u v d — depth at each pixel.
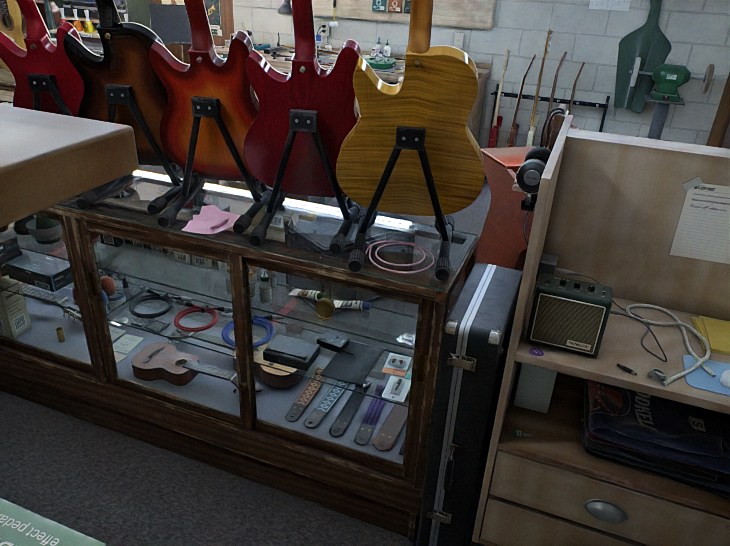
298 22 1.474
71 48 1.731
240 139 1.809
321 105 1.604
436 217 1.633
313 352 1.936
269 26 5.440
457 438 1.537
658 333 1.438
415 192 1.676
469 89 1.421
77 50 1.735
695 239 1.447
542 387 1.554
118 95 1.779
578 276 1.598
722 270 1.456
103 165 0.214
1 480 2.113
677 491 1.368
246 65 1.548
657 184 1.426
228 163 1.890
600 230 1.523
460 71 1.389
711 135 4.511
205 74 1.658
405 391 1.841
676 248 1.472
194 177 1.915
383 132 1.541
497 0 4.656
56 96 1.907
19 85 1.953
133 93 1.808
